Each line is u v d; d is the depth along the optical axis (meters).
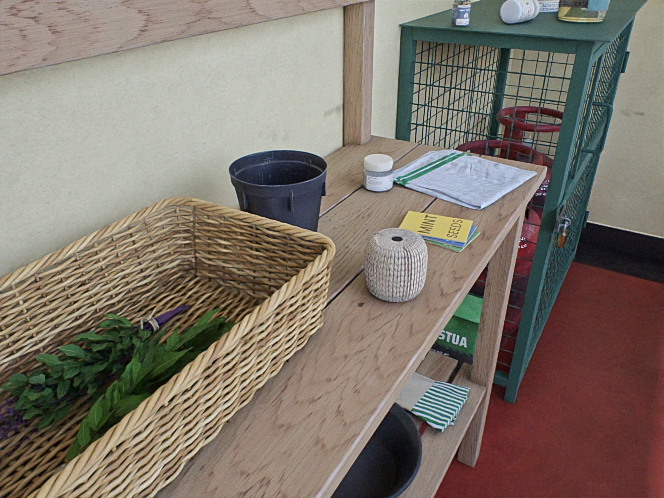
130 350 0.555
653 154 2.130
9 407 0.465
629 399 1.604
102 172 0.671
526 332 1.462
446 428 1.159
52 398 0.487
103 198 0.682
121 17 0.565
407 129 1.389
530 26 1.225
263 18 0.755
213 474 0.453
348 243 0.788
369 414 0.508
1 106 0.548
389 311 0.646
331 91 1.086
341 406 0.517
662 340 1.835
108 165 0.676
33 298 0.540
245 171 0.763
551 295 1.952
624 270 2.215
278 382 0.545
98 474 0.353
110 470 0.362
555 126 1.777
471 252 0.765
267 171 0.786
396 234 0.661
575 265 2.250
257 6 0.739
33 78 0.569
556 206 1.273
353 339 0.602
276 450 0.473
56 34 0.510
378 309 0.650
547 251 1.333
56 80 0.591
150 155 0.729
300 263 0.606
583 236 2.403
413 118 1.490
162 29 0.613
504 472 1.389
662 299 2.039
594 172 2.048
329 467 0.458
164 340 0.591
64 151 0.620
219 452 0.472
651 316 1.949
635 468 1.398
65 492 0.333
